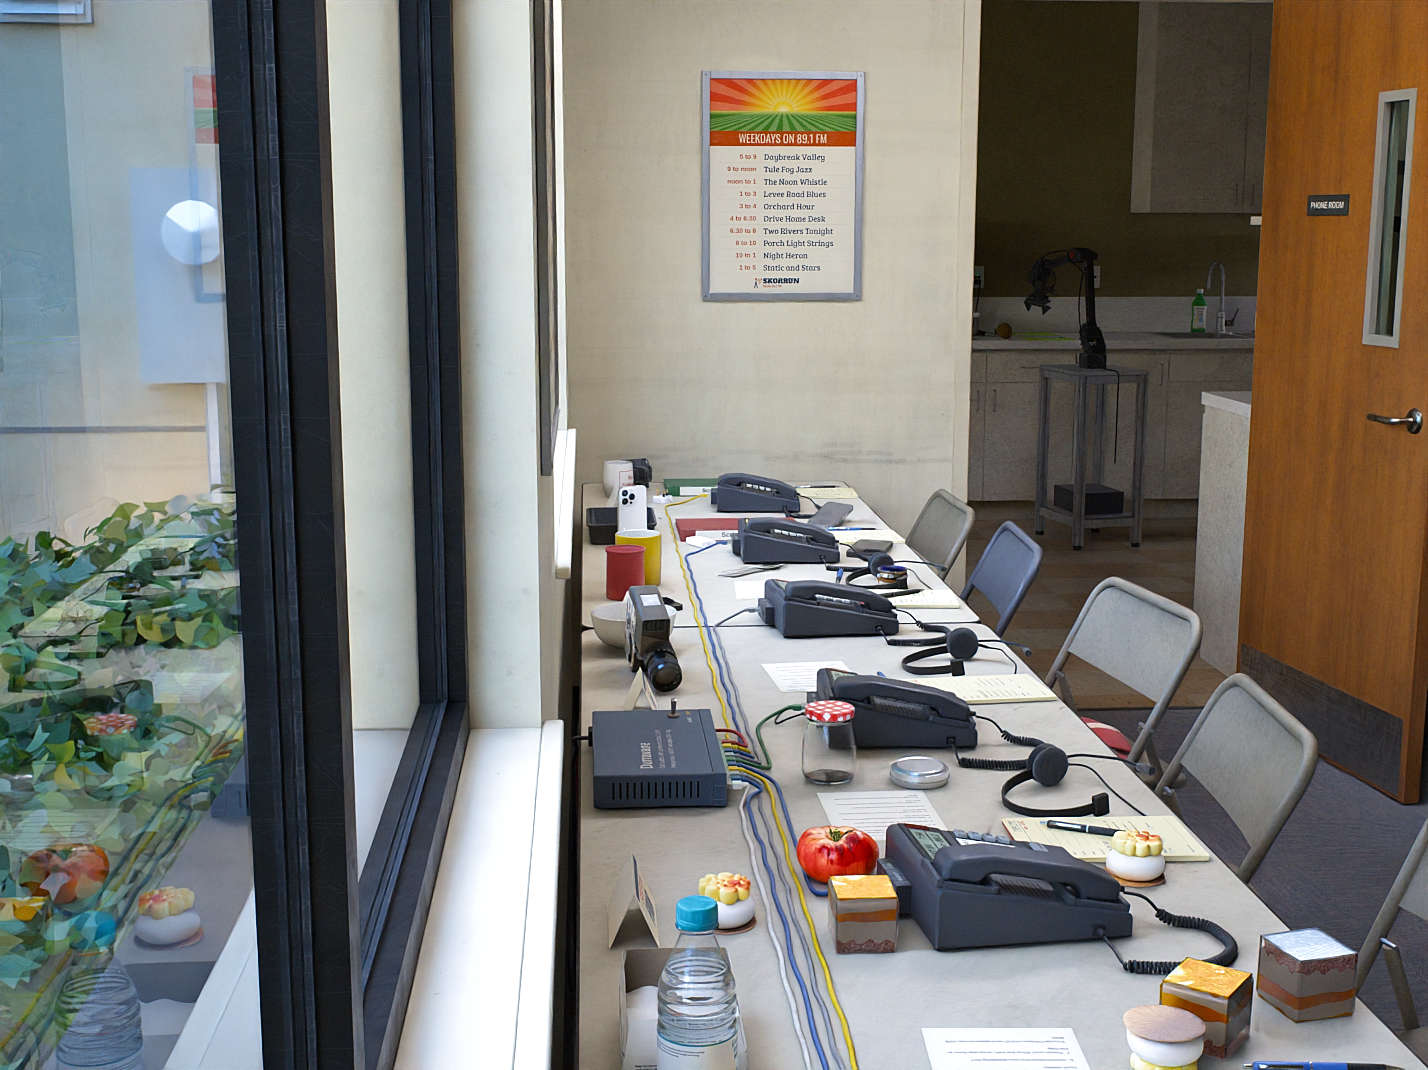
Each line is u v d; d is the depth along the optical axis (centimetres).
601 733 239.0
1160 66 869.6
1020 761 239.1
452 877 142.6
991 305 913.5
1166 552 794.2
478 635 182.9
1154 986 171.2
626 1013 157.0
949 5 494.7
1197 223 915.7
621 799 221.6
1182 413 869.6
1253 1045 158.9
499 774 169.2
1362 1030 161.9
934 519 479.0
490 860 146.4
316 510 87.4
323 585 88.1
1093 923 180.8
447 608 178.1
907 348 511.3
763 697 275.1
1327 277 475.0
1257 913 189.3
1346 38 462.0
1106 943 181.4
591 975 173.5
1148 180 882.2
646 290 502.7
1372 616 458.9
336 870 90.8
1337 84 467.0
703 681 284.7
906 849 189.6
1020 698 272.2
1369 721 461.7
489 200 175.0
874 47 495.3
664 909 190.2
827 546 382.1
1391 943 228.5
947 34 496.1
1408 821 437.4
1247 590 524.4
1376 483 455.1
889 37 495.1
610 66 490.9
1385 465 450.7
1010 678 283.8
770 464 514.4
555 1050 236.4
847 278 505.6
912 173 502.3
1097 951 179.4
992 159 902.0
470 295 176.6
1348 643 470.7
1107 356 861.7
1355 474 464.6
